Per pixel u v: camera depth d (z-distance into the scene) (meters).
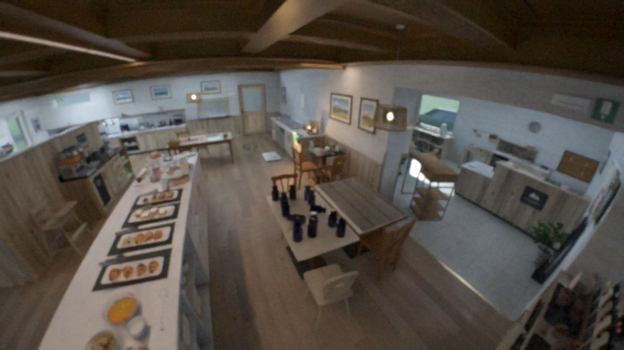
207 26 1.487
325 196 2.826
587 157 3.000
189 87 6.747
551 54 1.043
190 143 4.970
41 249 1.919
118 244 1.376
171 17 1.332
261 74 7.704
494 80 1.691
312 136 5.170
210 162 5.749
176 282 1.193
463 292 2.157
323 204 2.670
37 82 1.785
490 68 1.683
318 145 5.364
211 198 4.028
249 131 8.547
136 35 1.268
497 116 4.840
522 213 3.060
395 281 2.399
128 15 1.167
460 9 0.860
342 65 3.816
